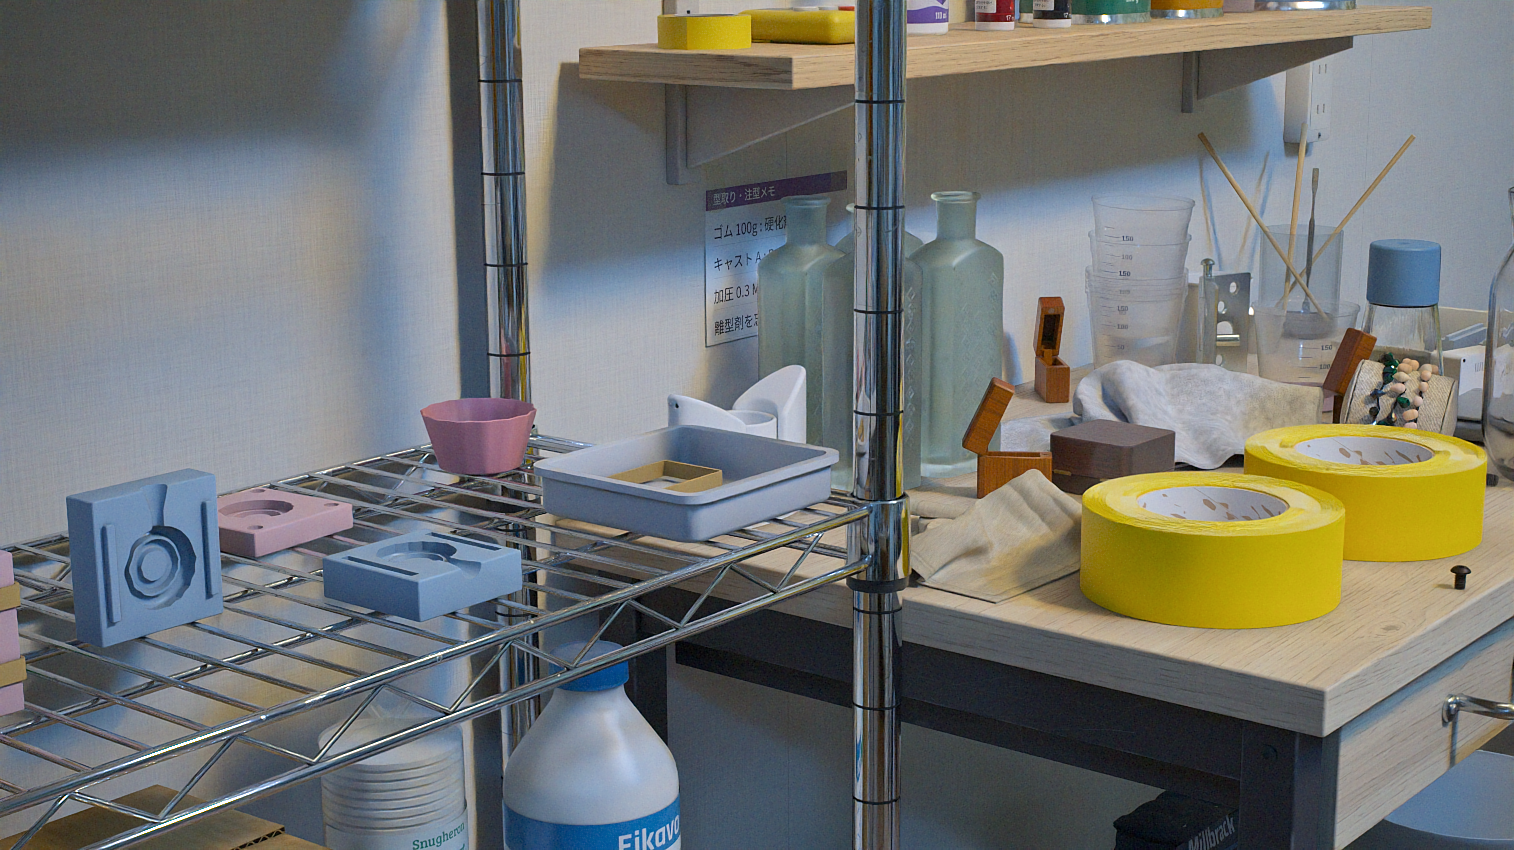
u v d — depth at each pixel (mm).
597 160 1341
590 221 1343
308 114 1165
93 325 1079
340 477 1215
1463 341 1822
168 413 1121
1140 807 1715
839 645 1253
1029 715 1180
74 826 1022
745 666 1348
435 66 1229
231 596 974
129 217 1087
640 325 1391
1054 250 1765
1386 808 1169
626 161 1361
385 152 1209
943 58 1312
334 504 1067
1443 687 1210
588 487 1065
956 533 1218
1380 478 1243
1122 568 1155
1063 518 1268
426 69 1224
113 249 1083
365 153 1198
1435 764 1216
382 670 864
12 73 1027
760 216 1467
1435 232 2362
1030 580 1216
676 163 1383
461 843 1104
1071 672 1135
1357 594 1193
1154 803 1718
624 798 1139
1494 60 2427
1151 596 1145
